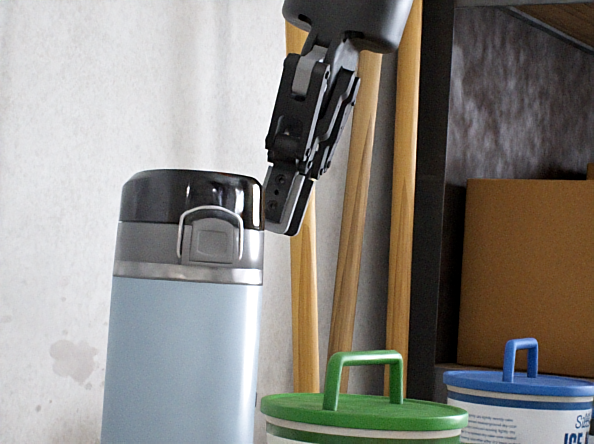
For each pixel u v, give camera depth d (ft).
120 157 3.858
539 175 6.110
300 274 4.231
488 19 5.555
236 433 2.399
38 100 3.557
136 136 3.918
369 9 2.745
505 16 5.707
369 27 2.750
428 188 5.055
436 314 5.010
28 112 3.526
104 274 3.815
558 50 6.260
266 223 2.785
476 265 5.221
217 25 4.250
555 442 4.094
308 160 2.759
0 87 3.435
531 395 4.072
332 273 4.934
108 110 3.805
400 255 4.882
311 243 4.234
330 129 2.791
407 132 4.926
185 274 2.358
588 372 4.951
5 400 3.491
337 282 4.672
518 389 4.065
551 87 6.200
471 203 5.250
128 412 2.371
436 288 5.016
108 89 3.802
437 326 5.236
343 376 4.616
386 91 5.250
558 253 5.039
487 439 4.113
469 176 5.447
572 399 4.114
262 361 4.546
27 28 3.512
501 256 5.164
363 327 5.154
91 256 3.764
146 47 3.944
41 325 3.598
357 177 4.709
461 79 5.348
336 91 2.784
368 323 5.188
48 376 3.629
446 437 3.045
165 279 2.360
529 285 5.094
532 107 6.007
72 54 3.666
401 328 4.858
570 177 6.458
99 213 3.787
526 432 4.078
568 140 6.416
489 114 5.599
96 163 3.768
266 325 4.559
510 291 5.135
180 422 2.348
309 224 4.227
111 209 3.832
